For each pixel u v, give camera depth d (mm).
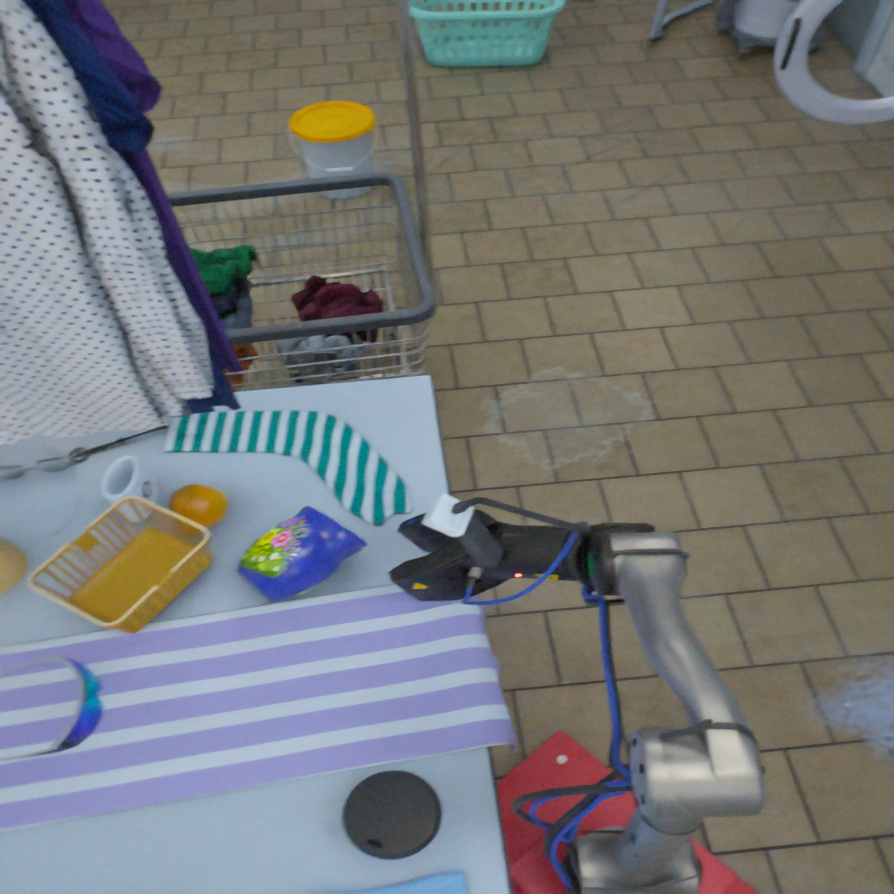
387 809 796
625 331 2557
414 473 1170
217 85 3610
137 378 871
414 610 1032
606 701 1821
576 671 1866
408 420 1233
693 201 2968
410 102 1559
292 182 2006
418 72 3626
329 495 1151
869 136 3197
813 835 1636
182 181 3150
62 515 1143
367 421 1234
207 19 4024
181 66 3730
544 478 2210
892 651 1873
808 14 2572
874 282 2663
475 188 3061
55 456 1211
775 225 2866
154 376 886
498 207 2982
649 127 3287
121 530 1125
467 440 2302
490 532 880
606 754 1748
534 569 843
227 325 1973
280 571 982
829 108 2847
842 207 2918
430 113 3406
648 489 2177
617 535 746
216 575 1075
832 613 1936
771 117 3305
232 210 3022
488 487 2197
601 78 3543
